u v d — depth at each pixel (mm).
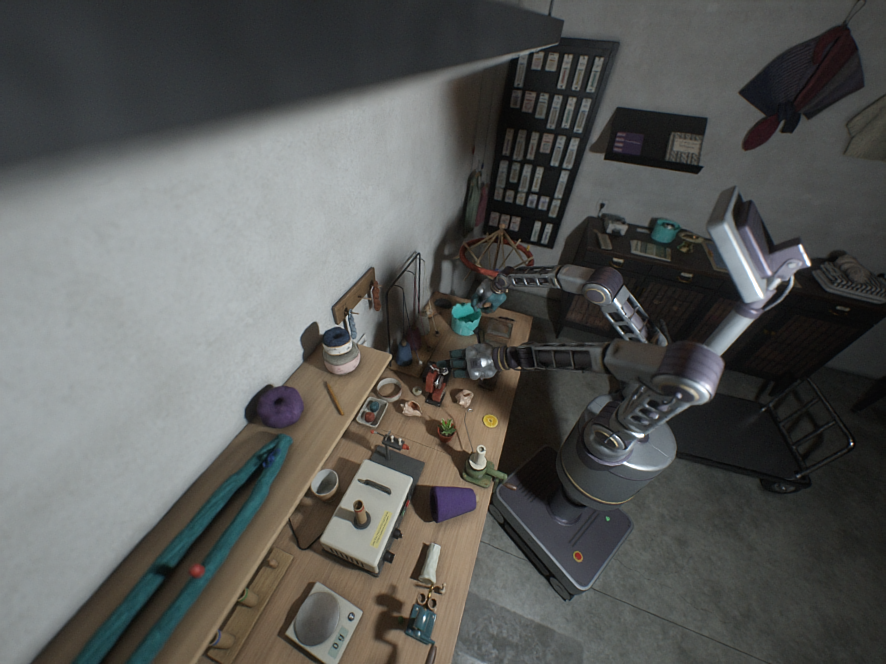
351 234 1159
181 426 725
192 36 101
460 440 1567
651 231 2955
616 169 2871
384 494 1258
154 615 624
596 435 1155
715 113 2445
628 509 2214
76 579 605
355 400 995
